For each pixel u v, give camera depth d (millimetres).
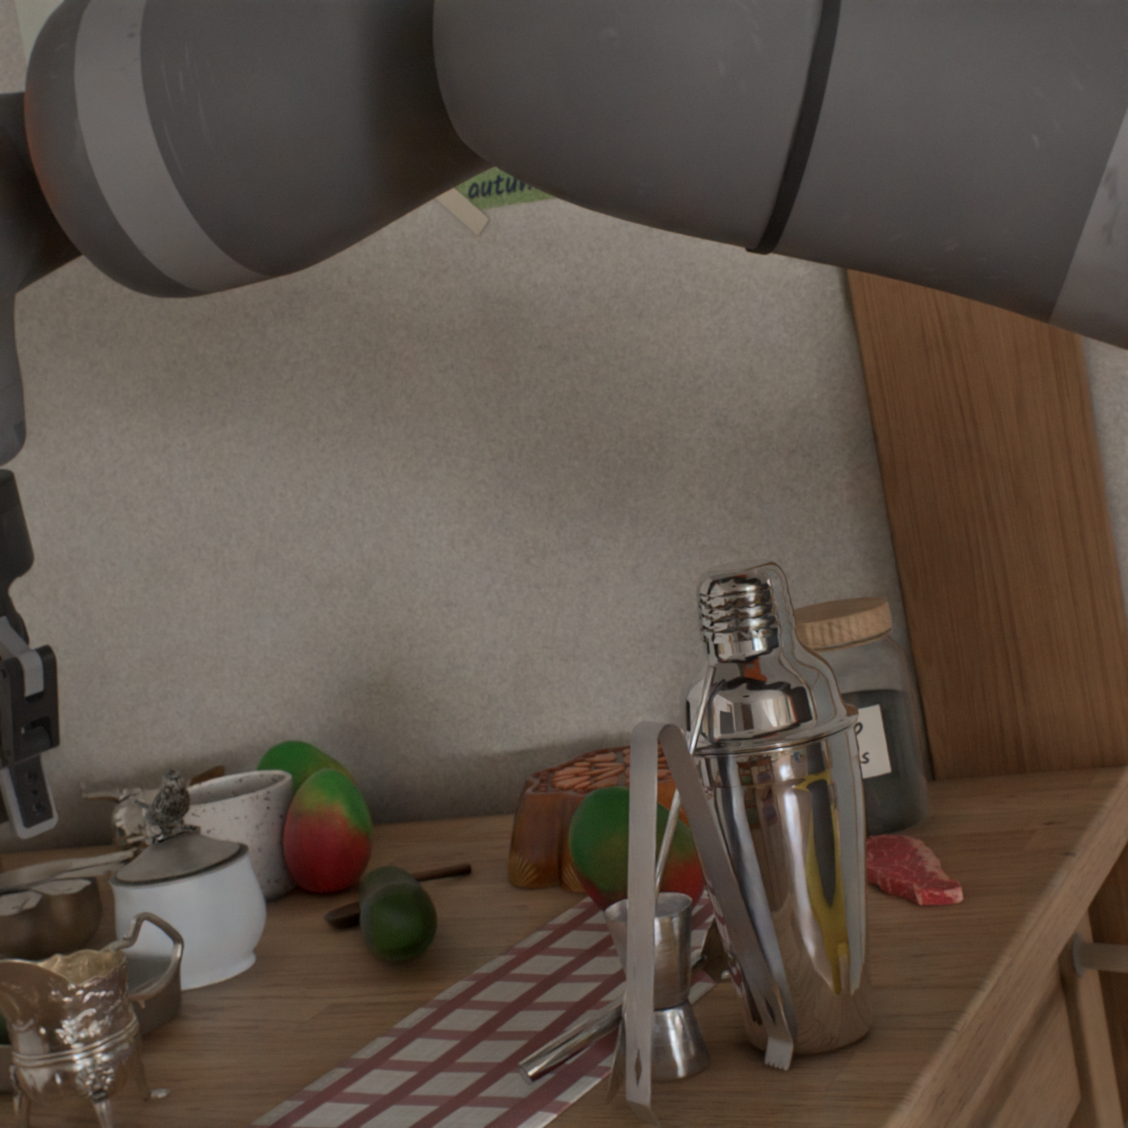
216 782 1540
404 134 820
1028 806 1334
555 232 1507
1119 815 1320
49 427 1739
